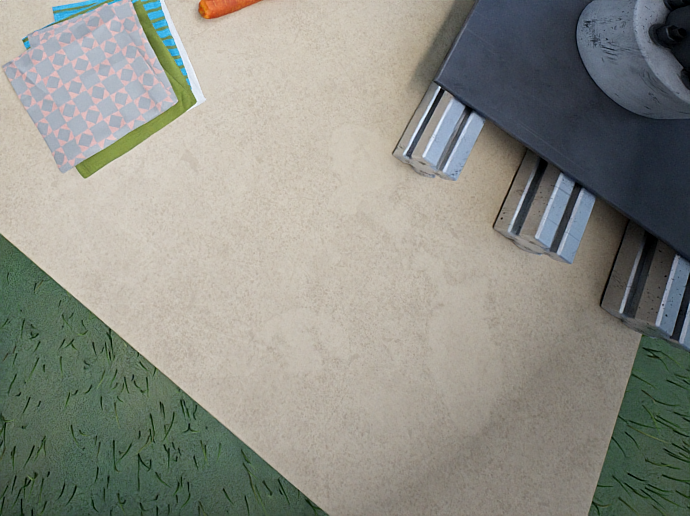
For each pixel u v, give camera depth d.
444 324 0.349
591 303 0.363
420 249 0.365
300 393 0.327
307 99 0.395
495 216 0.378
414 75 0.410
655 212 0.342
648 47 0.334
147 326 0.332
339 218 0.367
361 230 0.365
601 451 0.332
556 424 0.335
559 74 0.371
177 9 0.410
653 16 0.342
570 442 0.332
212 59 0.399
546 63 0.373
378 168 0.382
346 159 0.382
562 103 0.363
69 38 0.377
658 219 0.341
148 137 0.362
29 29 0.393
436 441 0.326
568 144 0.353
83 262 0.341
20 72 0.376
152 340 0.330
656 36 0.335
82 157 0.348
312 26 0.416
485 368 0.343
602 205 0.388
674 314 0.327
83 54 0.373
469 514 0.314
